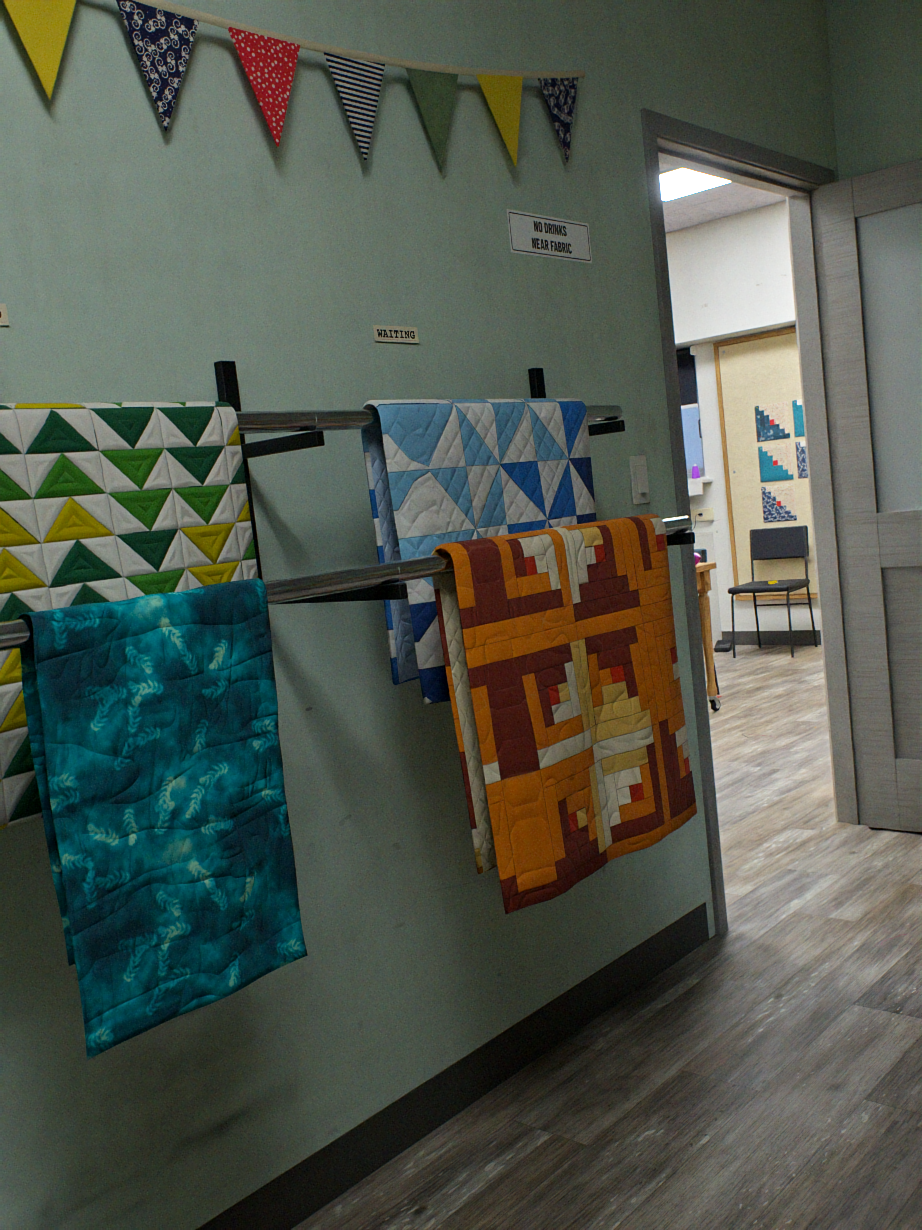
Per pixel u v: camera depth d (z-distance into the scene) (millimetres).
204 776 1463
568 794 1961
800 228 3733
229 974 1474
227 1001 1917
